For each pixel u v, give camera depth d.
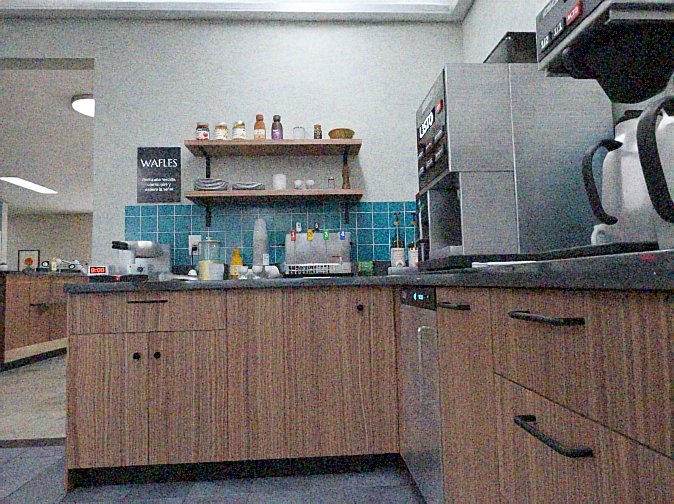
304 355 2.044
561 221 1.347
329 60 2.789
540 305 0.760
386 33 2.823
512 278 0.775
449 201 1.594
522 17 2.063
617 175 0.832
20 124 4.966
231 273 2.529
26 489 1.995
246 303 2.046
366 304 2.077
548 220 1.345
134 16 2.703
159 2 2.651
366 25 2.819
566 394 0.688
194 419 1.997
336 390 2.041
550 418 0.736
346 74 2.789
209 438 1.995
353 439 2.031
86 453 1.961
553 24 0.910
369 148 2.765
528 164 1.354
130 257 2.172
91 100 4.265
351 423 2.035
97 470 2.016
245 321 2.040
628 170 0.815
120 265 2.167
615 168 0.837
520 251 1.334
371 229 2.728
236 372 2.022
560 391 0.704
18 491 1.977
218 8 2.671
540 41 0.952
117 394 1.986
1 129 5.105
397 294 2.008
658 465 0.507
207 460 1.988
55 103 4.429
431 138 1.497
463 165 1.342
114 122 2.686
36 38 2.695
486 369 1.002
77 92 4.193
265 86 2.754
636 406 0.540
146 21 2.740
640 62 0.813
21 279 5.203
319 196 2.549
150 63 2.724
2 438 2.692
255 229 2.219
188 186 2.685
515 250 1.333
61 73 3.816
